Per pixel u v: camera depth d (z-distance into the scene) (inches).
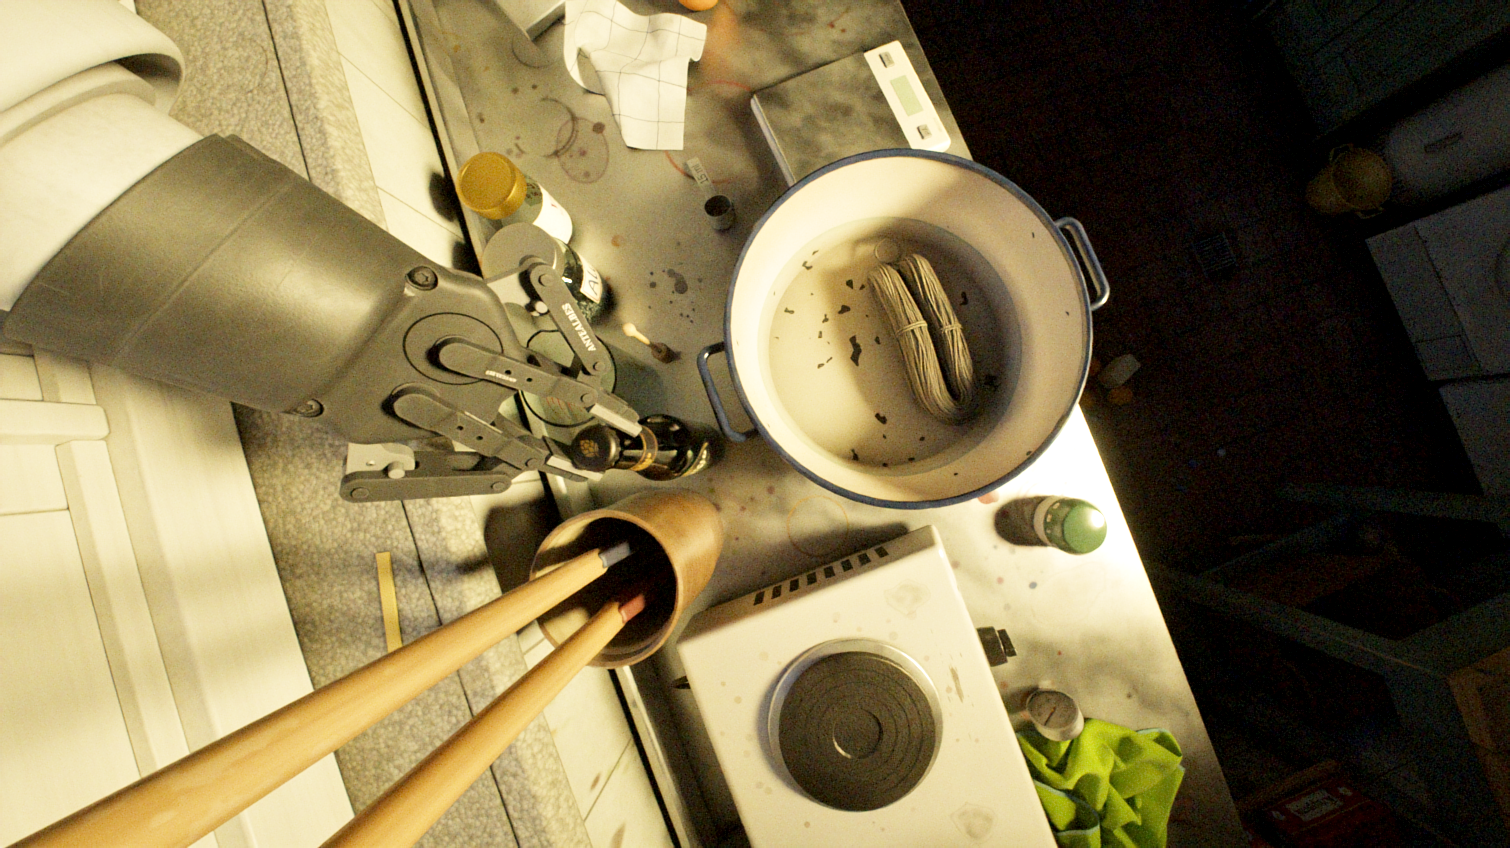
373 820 4.08
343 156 10.34
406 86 15.66
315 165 10.14
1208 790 16.11
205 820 3.03
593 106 18.04
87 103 2.92
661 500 12.82
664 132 17.86
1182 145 52.75
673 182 17.79
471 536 10.16
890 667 12.92
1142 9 53.94
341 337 4.14
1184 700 16.33
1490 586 42.31
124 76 3.13
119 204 2.91
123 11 2.98
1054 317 14.11
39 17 2.47
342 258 4.10
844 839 13.10
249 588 8.87
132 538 7.86
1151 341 51.26
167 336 3.35
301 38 10.39
